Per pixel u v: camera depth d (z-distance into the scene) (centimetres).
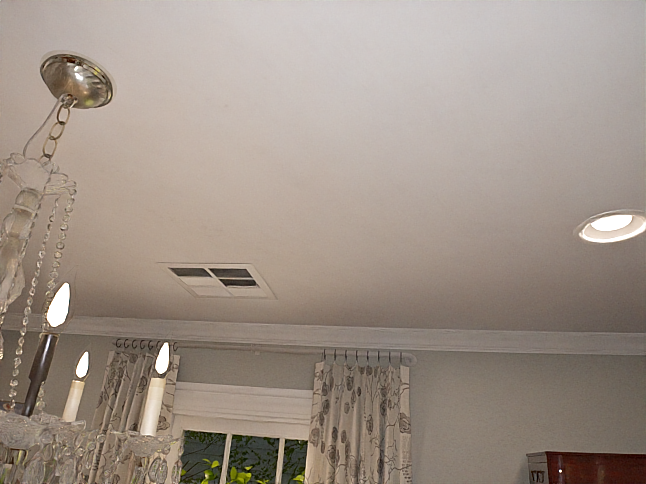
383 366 208.5
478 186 101.5
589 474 146.1
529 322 187.2
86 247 150.8
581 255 128.2
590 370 193.7
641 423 181.3
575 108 77.5
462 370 202.3
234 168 102.6
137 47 72.9
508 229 118.0
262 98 81.8
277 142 93.0
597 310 168.5
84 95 77.7
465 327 199.8
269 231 129.7
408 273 149.5
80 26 69.6
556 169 93.5
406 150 92.1
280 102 82.4
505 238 122.6
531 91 75.0
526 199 104.6
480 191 103.2
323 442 189.0
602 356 195.4
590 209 106.1
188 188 111.8
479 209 110.3
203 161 101.0
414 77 74.6
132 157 101.5
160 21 68.1
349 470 178.9
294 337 218.7
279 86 78.8
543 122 81.4
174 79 79.0
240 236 134.1
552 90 74.4
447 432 192.1
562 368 196.0
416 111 81.8
